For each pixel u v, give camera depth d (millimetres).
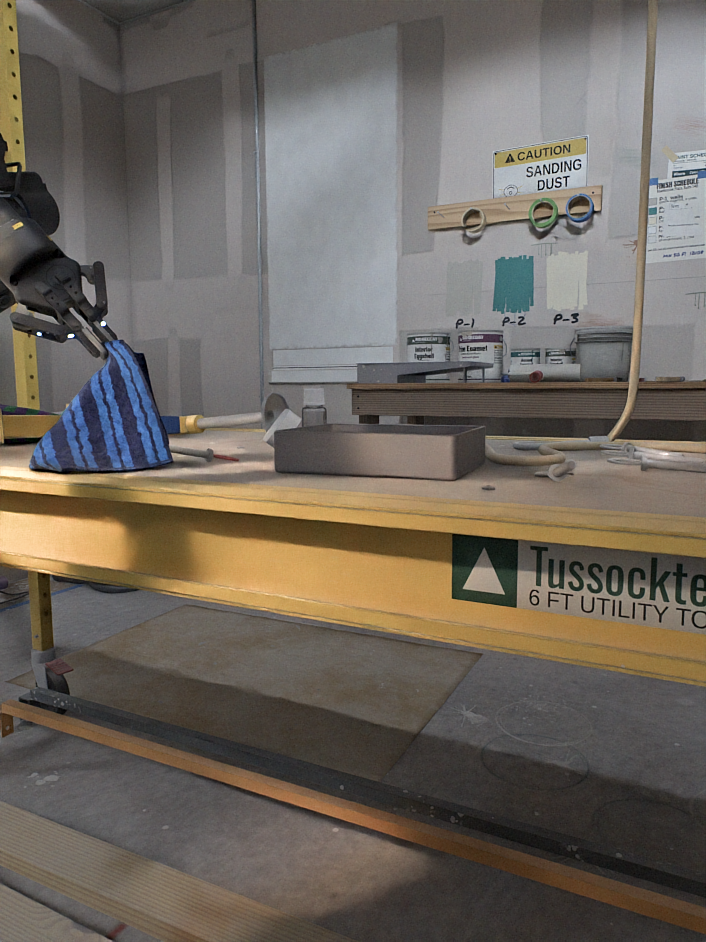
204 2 3205
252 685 1999
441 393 2251
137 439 785
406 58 2803
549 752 1631
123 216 3525
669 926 1107
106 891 1138
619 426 977
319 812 1301
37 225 809
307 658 2194
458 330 2825
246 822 1377
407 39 2792
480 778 1525
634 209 2484
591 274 2572
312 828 1357
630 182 2480
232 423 1217
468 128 2719
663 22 2381
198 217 3351
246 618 2571
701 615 465
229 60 3178
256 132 3134
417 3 2758
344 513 542
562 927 1107
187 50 3276
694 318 2434
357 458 706
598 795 1460
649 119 926
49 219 861
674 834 1333
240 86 3167
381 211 2919
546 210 2602
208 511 648
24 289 796
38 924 1069
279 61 3061
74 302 822
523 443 1014
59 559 748
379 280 2956
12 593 2869
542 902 1160
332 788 1491
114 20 3393
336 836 1332
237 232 3258
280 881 1213
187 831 1350
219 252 3318
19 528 772
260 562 627
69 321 803
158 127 3402
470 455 728
